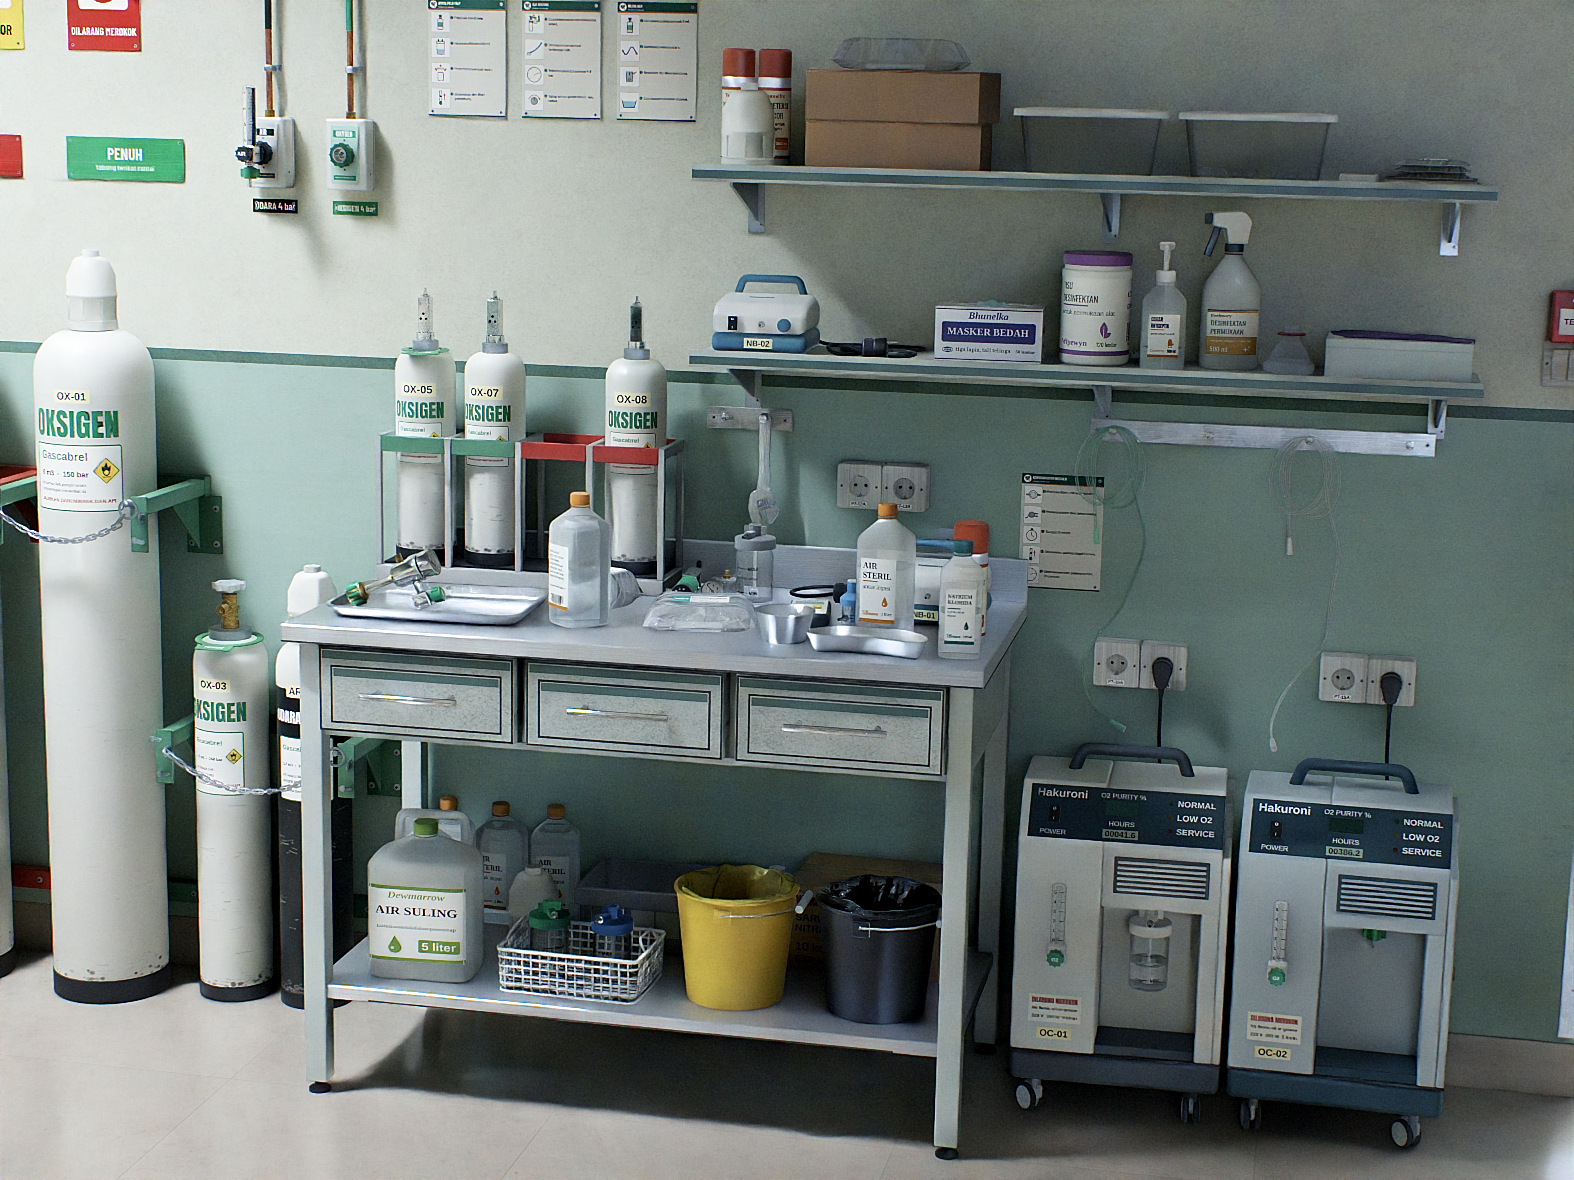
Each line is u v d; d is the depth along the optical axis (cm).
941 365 437.8
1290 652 459.7
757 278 455.6
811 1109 450.2
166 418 496.9
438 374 468.4
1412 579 452.9
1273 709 462.2
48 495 477.2
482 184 475.2
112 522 477.1
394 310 483.2
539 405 480.7
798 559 472.7
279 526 496.1
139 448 478.6
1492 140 436.7
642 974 445.8
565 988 444.9
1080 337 439.6
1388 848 428.2
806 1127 442.4
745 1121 444.4
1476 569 450.2
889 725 416.5
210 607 502.2
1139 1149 436.1
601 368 476.8
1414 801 434.4
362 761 501.4
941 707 414.2
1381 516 452.0
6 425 504.3
